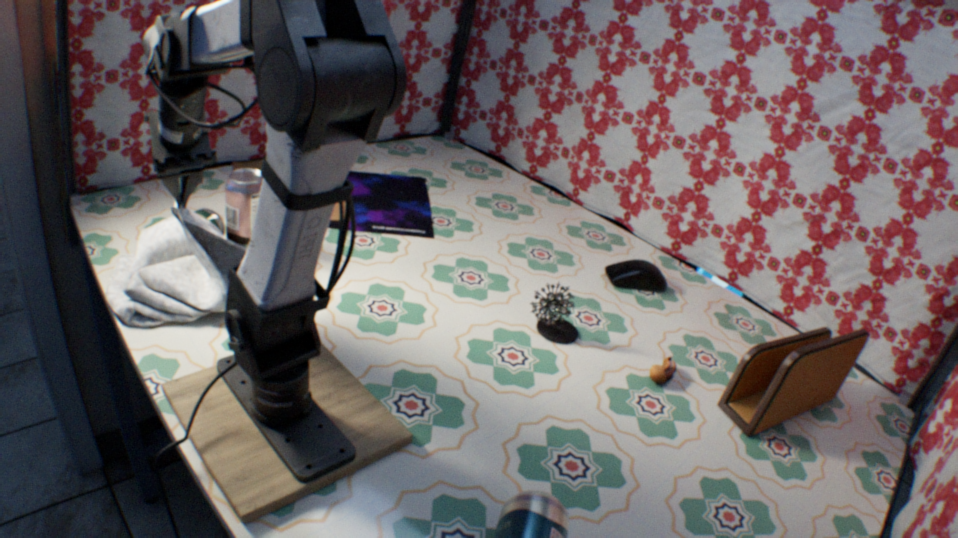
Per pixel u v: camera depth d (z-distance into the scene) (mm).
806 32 864
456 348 791
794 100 917
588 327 895
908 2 731
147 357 647
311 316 559
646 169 1189
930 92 747
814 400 781
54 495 1266
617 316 938
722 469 672
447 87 1490
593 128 1246
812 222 957
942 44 714
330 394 649
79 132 899
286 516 514
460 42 1418
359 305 833
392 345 771
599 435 694
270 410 569
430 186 1248
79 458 1328
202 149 656
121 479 1388
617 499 609
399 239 1022
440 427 660
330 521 521
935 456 657
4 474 1264
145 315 693
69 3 769
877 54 793
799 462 699
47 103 923
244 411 597
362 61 381
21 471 1289
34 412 1472
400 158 1360
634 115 1185
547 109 1333
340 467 563
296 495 527
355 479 572
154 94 976
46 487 1277
